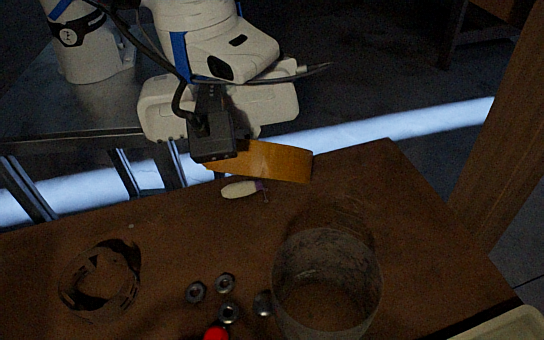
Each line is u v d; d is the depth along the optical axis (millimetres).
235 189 564
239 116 446
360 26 2810
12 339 429
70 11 681
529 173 533
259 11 3113
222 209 564
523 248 1360
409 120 1954
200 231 536
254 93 429
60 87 778
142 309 455
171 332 433
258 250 508
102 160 1842
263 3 3239
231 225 541
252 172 423
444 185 1614
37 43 2947
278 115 452
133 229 545
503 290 446
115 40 793
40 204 851
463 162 1710
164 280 483
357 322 431
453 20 2092
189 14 333
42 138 672
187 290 462
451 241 503
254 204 568
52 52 910
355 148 650
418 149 1789
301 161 444
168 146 699
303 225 535
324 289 463
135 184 1440
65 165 1829
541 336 388
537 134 461
